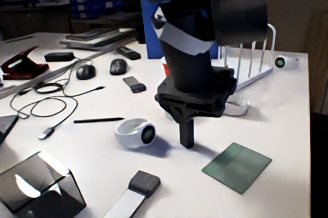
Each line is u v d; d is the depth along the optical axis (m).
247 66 0.730
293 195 0.323
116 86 0.698
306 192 0.326
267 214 0.301
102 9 1.513
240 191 0.332
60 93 0.679
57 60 0.894
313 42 1.395
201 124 0.494
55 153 0.438
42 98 0.657
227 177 0.357
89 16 1.494
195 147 0.429
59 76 0.802
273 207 0.309
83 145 0.455
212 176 0.362
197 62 0.272
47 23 1.841
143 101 0.602
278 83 0.648
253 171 0.364
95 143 0.458
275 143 0.424
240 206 0.314
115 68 0.775
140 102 0.598
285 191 0.330
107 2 1.533
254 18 0.220
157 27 0.249
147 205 0.325
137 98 0.619
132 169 0.389
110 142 0.458
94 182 0.369
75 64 0.893
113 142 0.458
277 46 1.532
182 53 0.260
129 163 0.403
